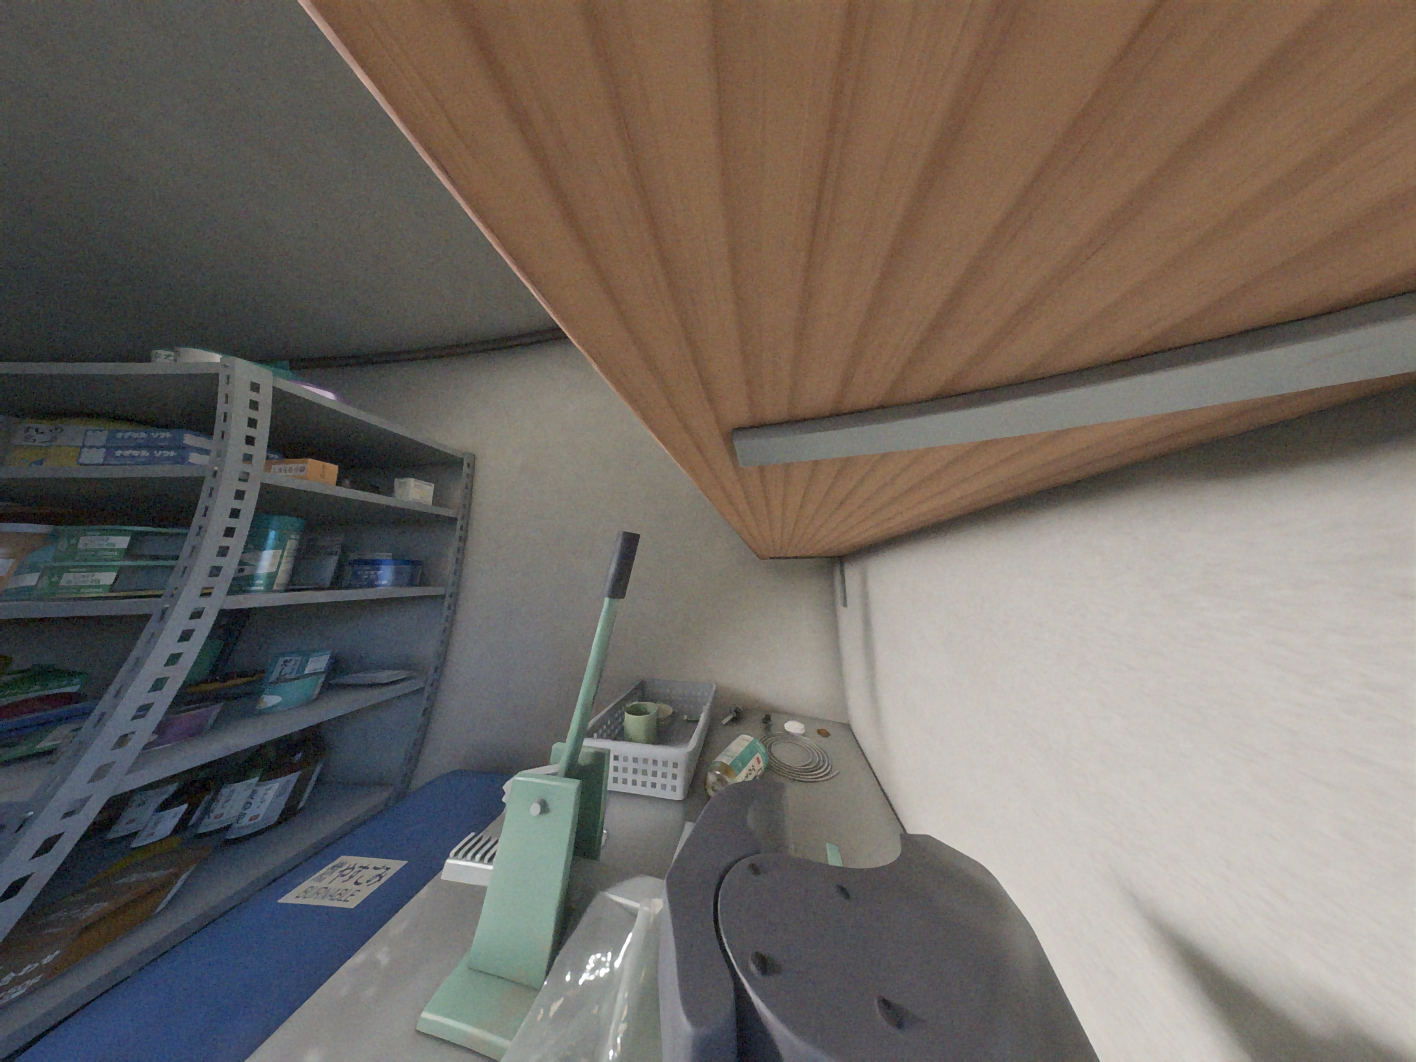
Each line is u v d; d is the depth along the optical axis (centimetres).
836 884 9.6
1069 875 22.0
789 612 81.9
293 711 86.8
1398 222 6.2
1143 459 14.3
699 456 12.5
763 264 5.3
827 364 7.3
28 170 100.5
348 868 70.7
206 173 92.3
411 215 90.8
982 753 26.5
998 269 5.7
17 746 84.1
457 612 110.2
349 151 83.2
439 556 116.4
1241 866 14.9
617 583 37.8
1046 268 5.8
